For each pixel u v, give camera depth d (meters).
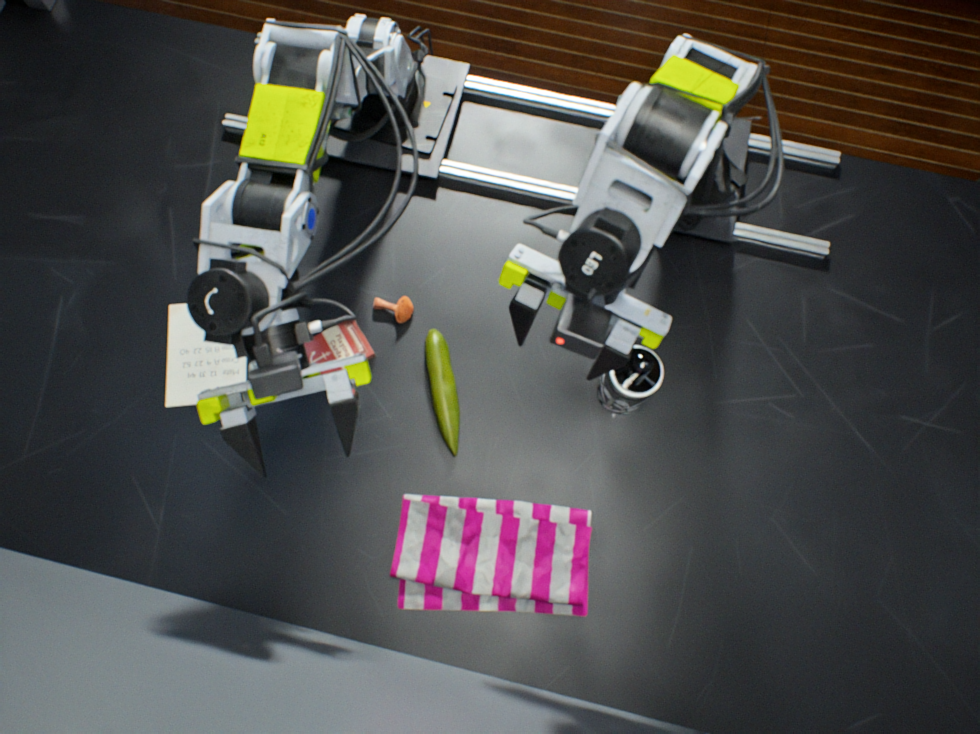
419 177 1.040
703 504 0.909
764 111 1.900
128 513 0.907
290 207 0.614
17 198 1.031
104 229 1.017
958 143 1.872
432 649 0.862
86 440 0.933
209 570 0.888
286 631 0.813
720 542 0.896
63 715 0.394
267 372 0.582
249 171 0.653
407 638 0.865
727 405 0.945
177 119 1.067
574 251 0.527
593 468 0.922
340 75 0.652
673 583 0.883
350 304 0.985
